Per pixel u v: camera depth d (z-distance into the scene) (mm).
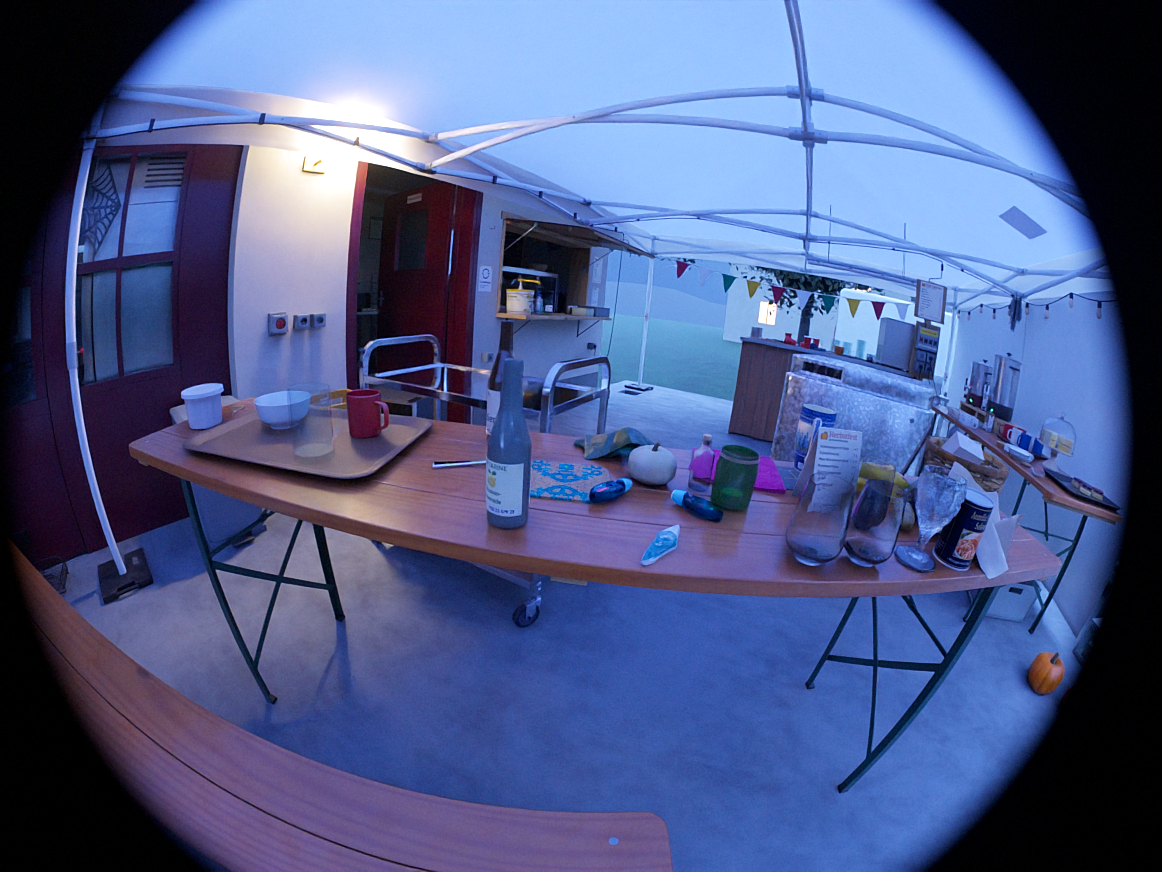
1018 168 629
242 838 229
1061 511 1143
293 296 1856
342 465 705
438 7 992
